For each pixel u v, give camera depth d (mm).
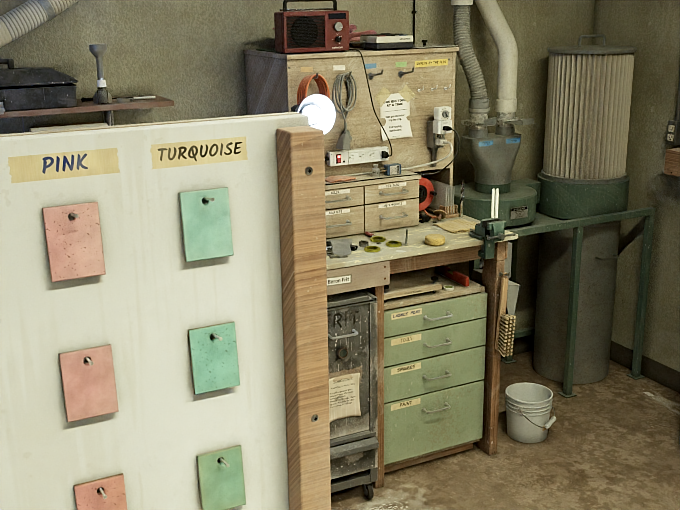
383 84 3267
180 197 860
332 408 3034
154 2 3229
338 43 3171
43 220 812
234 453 959
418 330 3216
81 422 878
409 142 3381
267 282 933
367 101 3255
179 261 882
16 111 2862
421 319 3210
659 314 4054
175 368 910
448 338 3286
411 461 3423
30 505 876
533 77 4089
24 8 2759
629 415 3807
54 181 808
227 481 961
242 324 932
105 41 3185
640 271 4048
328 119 2955
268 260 927
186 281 891
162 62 3297
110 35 3188
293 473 988
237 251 908
